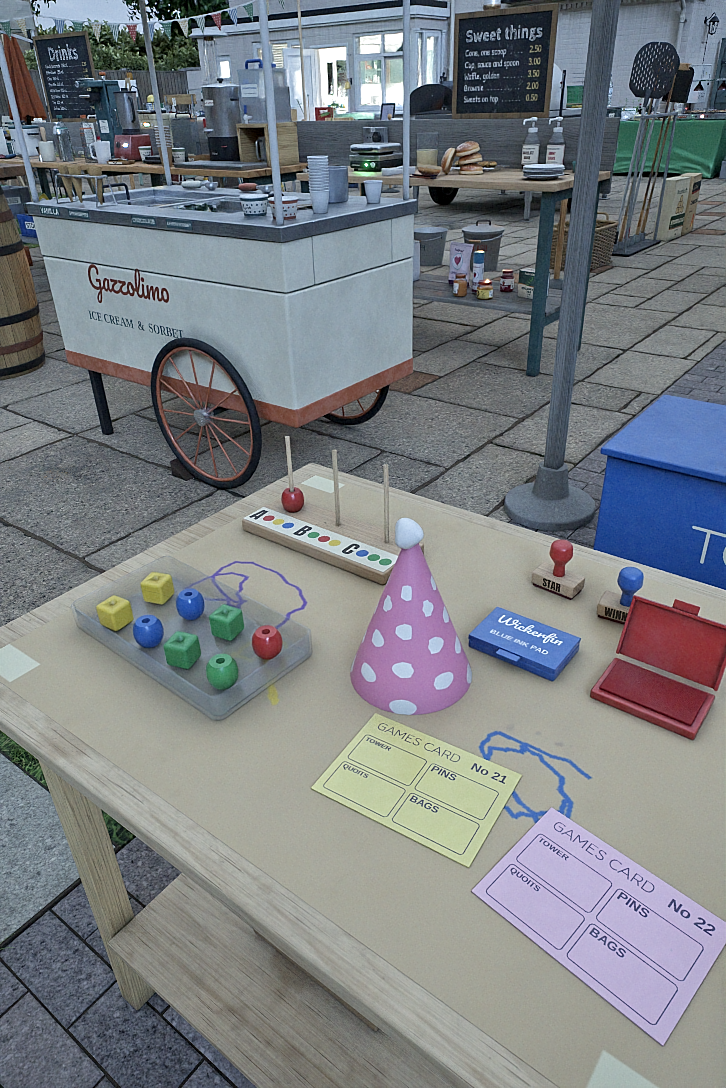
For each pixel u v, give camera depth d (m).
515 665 0.764
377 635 0.712
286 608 0.863
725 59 13.970
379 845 0.587
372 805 0.619
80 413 3.424
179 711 0.722
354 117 14.401
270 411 2.427
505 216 8.433
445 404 3.398
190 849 0.589
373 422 3.232
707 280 5.383
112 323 2.745
